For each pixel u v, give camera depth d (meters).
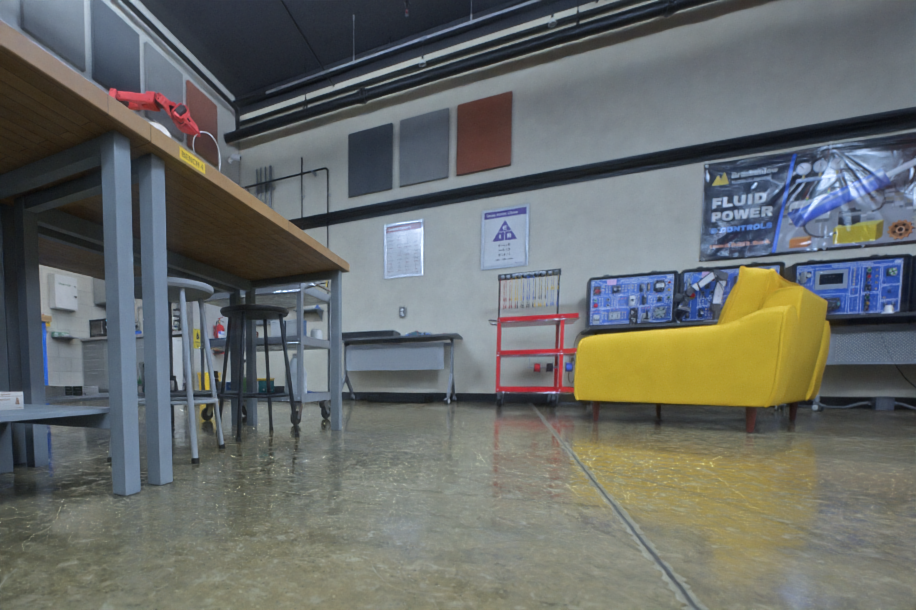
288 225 1.745
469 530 0.823
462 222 5.166
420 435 2.192
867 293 3.526
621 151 4.436
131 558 0.702
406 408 4.145
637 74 4.330
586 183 4.590
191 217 1.581
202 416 3.011
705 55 4.088
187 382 1.497
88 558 0.702
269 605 0.555
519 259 4.919
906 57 3.514
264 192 6.268
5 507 0.985
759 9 3.894
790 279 3.732
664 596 0.567
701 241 4.195
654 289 4.145
